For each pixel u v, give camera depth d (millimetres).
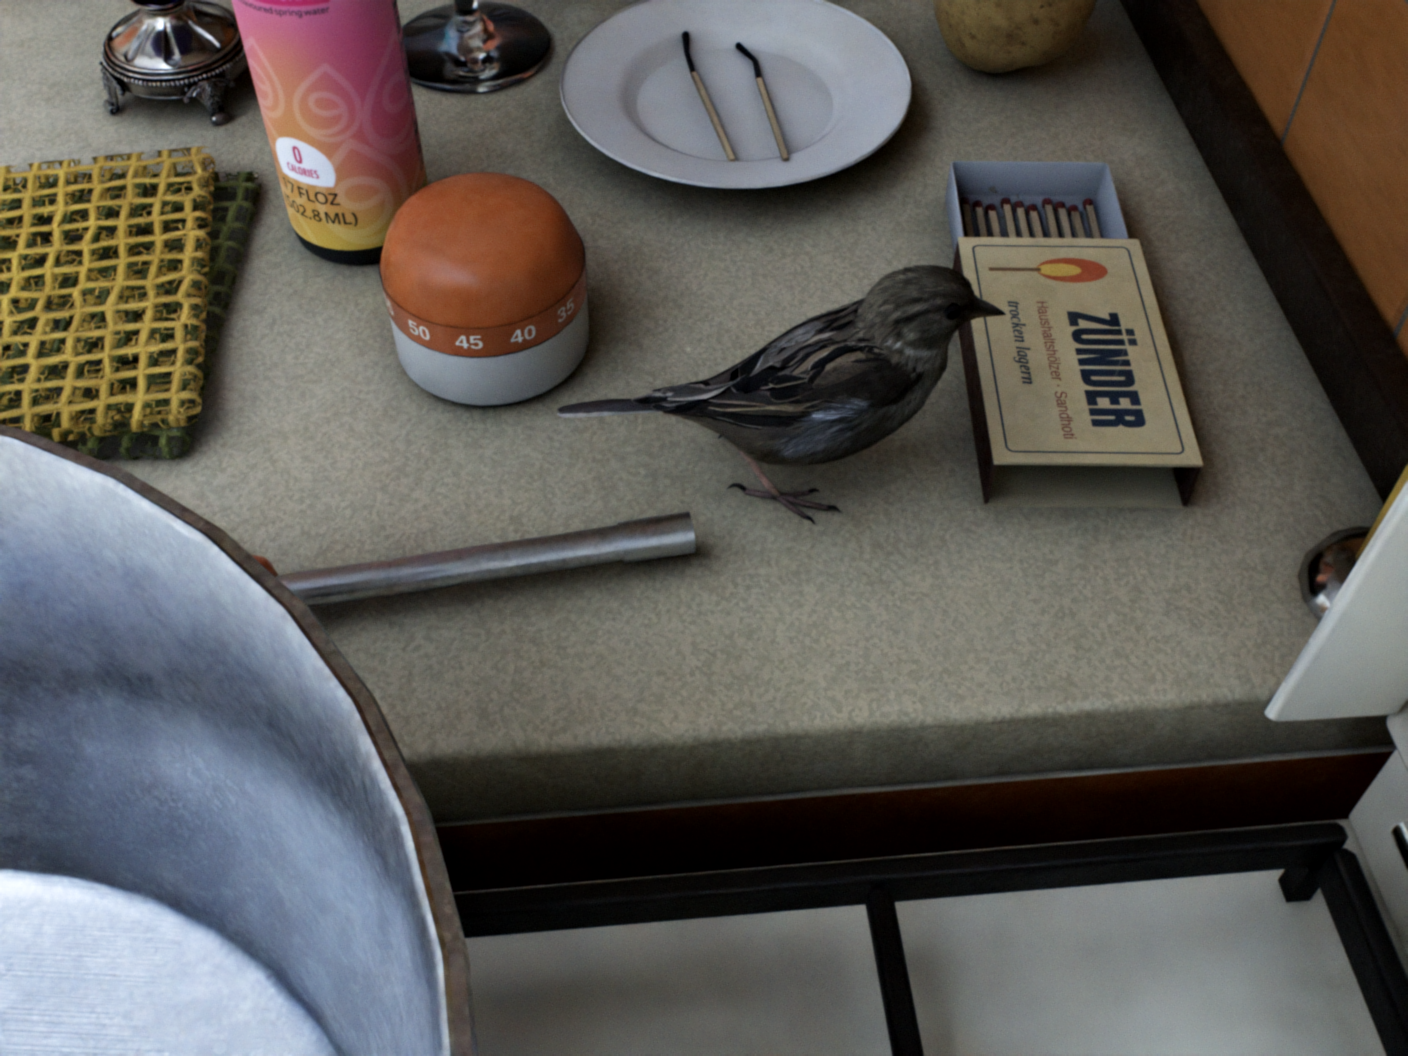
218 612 265
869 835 464
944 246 550
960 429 488
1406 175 467
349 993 307
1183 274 540
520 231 463
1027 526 461
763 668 425
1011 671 425
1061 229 550
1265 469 477
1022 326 491
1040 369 477
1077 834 477
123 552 275
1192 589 445
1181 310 528
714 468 476
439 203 471
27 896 369
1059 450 454
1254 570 450
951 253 548
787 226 558
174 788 324
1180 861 386
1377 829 411
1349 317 482
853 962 401
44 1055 343
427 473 474
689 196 569
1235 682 423
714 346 514
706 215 562
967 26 595
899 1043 351
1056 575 448
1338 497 469
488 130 597
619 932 406
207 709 292
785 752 420
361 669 425
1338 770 460
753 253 547
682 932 406
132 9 656
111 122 600
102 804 343
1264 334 519
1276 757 451
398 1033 267
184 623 277
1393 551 323
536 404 495
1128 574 449
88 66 626
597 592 443
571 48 637
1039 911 411
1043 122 603
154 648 291
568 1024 389
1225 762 450
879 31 614
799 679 423
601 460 479
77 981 355
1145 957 402
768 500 468
